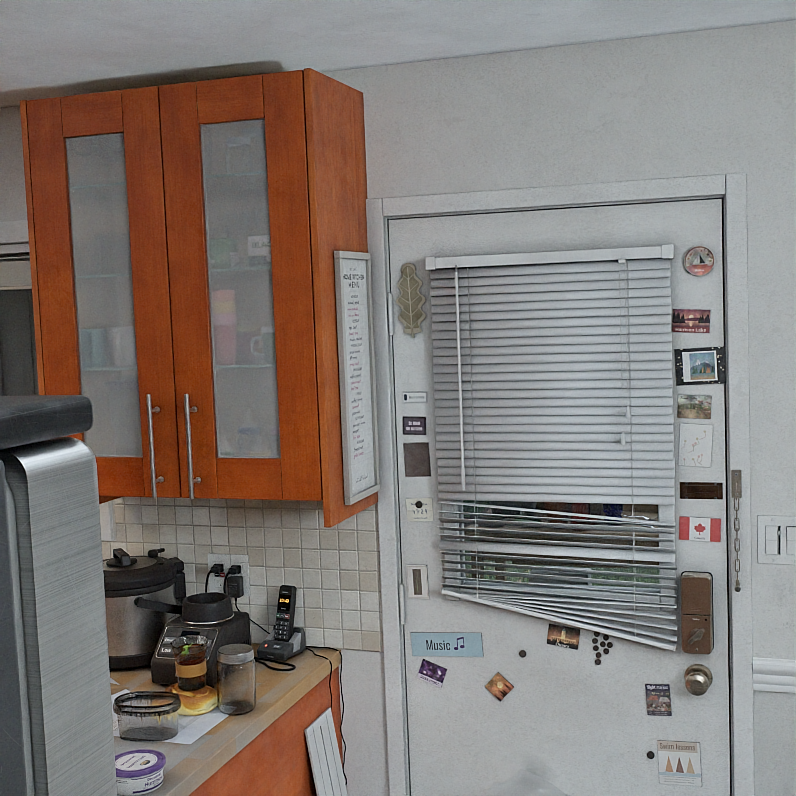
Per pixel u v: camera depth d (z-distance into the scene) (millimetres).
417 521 2879
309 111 2510
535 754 2836
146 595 2863
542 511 2732
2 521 523
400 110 2793
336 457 2624
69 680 571
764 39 2510
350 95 2733
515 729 2847
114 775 611
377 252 2830
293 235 2549
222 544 3058
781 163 2522
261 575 3029
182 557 3102
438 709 2909
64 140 2724
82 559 583
